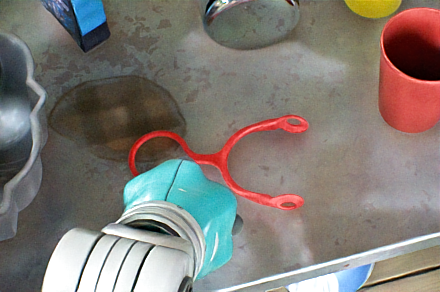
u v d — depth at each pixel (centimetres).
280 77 78.0
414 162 73.0
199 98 77.2
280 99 76.8
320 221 70.7
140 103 77.2
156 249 44.5
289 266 68.8
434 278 128.1
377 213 70.8
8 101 75.6
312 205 71.4
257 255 69.4
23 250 70.5
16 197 65.9
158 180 54.8
